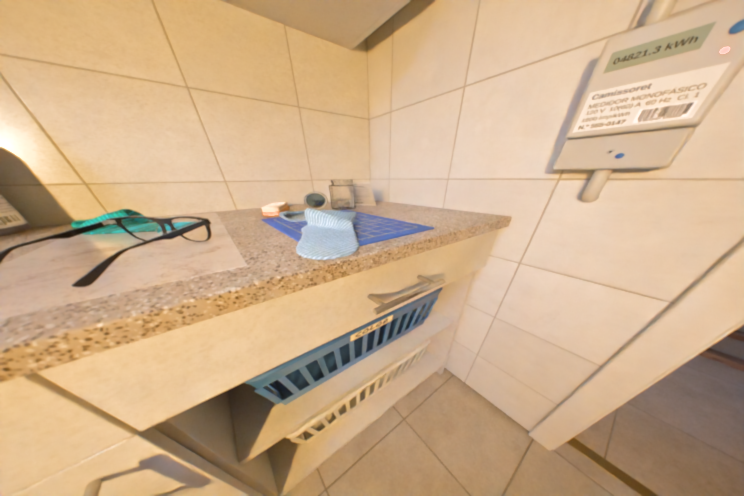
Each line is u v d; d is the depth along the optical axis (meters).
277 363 0.266
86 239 0.321
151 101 0.439
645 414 0.735
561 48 0.344
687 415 0.731
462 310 0.674
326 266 0.221
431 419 0.727
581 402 0.513
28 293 0.169
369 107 0.708
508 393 0.698
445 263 0.415
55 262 0.232
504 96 0.422
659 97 0.262
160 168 0.489
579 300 0.451
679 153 0.296
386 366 0.541
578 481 0.576
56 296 0.164
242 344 0.223
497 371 0.700
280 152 0.617
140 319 0.145
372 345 0.600
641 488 0.561
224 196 0.585
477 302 0.659
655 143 0.280
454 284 0.645
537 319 0.535
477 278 0.627
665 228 0.329
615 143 0.306
